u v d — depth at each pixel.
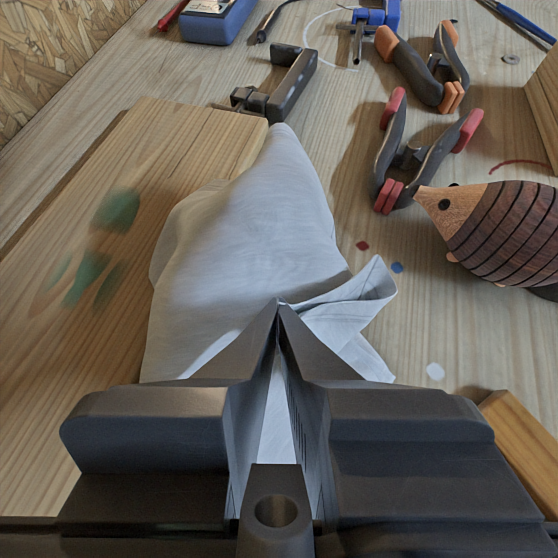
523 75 0.327
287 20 0.403
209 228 0.140
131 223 0.229
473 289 0.213
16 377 0.178
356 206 0.252
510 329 0.199
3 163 0.293
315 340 0.089
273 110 0.289
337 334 0.162
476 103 0.308
